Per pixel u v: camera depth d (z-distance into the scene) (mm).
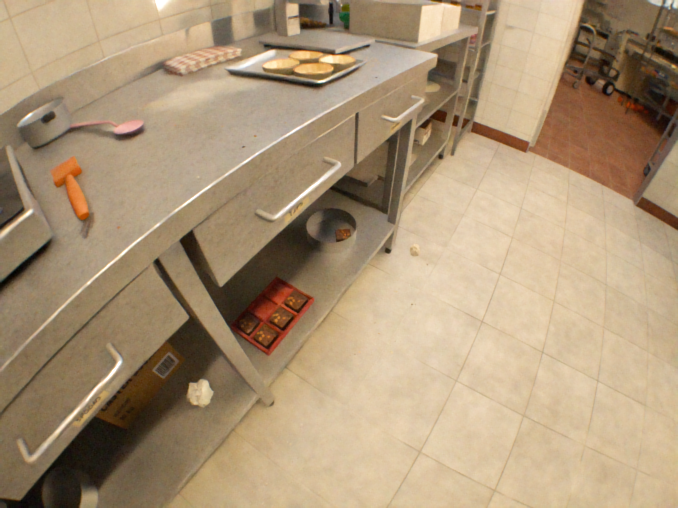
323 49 742
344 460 906
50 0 428
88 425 749
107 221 332
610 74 4098
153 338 394
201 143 442
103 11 556
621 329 1164
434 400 1033
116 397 694
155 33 718
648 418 872
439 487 835
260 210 477
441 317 1255
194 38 814
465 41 1412
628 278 1360
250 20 943
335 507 806
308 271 1163
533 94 1836
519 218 1656
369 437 956
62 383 277
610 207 1765
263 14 971
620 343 1117
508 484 816
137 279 335
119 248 302
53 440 241
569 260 1449
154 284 362
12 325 231
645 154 2423
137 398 771
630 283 1337
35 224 270
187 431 778
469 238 1548
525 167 2019
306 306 1040
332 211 1315
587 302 1274
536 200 1772
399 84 686
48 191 386
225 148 428
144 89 662
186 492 808
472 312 1266
